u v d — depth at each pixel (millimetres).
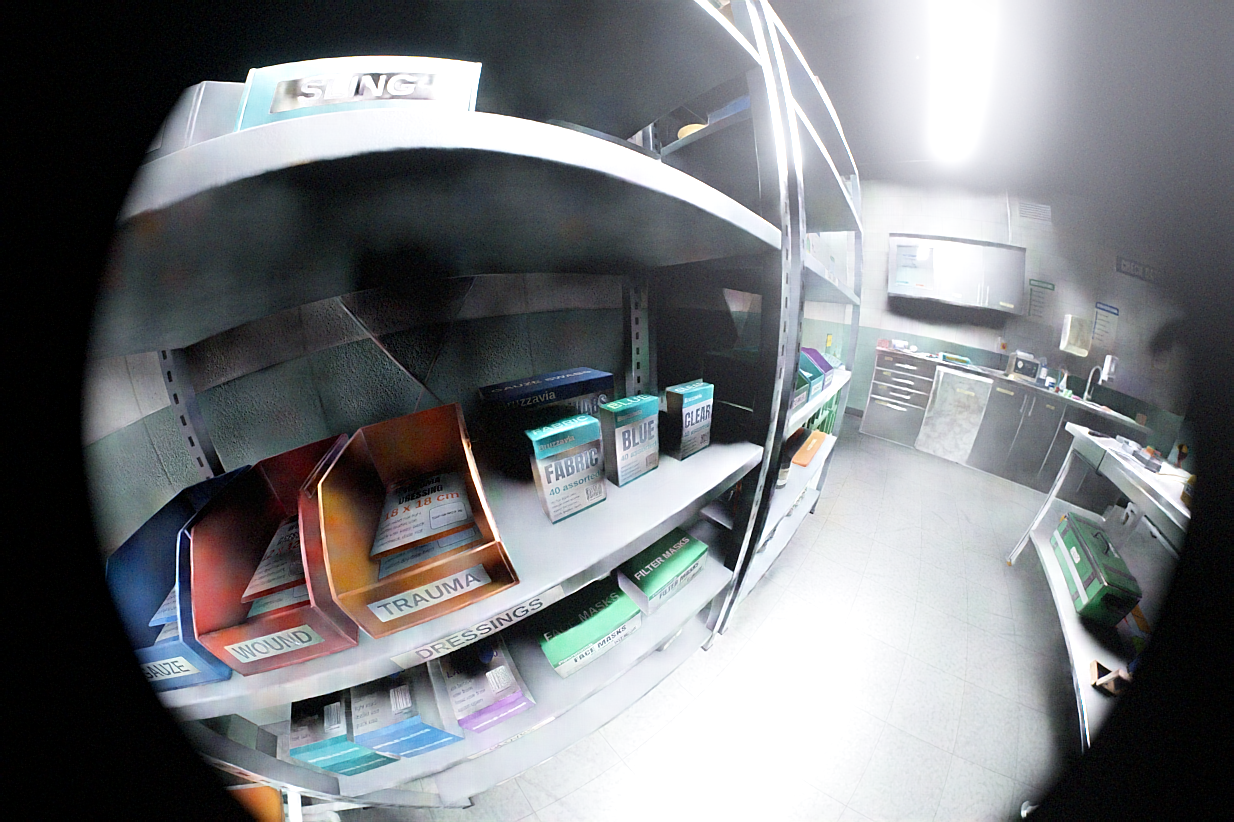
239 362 155
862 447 2034
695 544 557
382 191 91
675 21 133
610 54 196
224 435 143
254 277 82
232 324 120
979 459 1347
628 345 656
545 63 197
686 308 811
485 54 149
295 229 73
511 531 266
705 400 403
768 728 445
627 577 482
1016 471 1029
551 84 247
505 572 190
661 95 297
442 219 160
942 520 1040
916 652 487
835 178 488
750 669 651
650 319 690
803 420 579
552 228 240
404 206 118
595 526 279
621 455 330
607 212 211
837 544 1117
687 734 471
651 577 480
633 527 277
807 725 418
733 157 500
